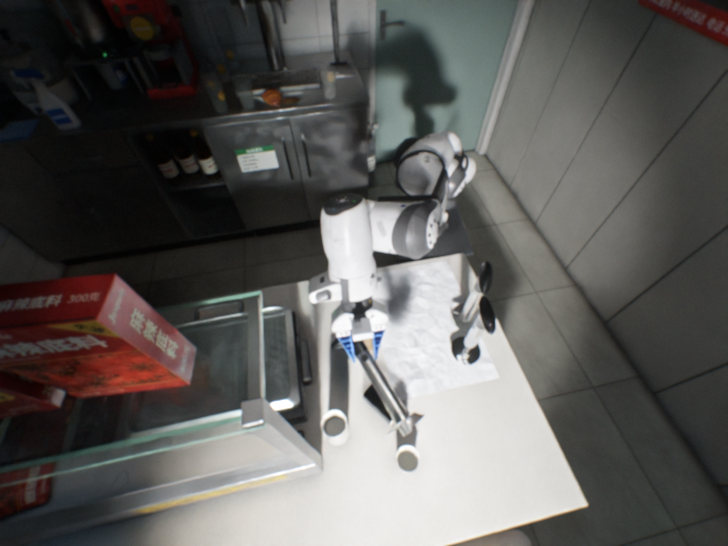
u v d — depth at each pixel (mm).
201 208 2377
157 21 1474
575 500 755
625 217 1698
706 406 1470
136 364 319
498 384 908
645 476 1510
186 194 2231
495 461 801
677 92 1367
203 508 751
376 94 2378
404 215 574
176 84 1659
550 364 1817
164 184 1927
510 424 849
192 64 1784
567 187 2050
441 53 2247
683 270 1465
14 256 1875
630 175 1632
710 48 1235
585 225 1963
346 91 1735
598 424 1639
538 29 2059
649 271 1621
